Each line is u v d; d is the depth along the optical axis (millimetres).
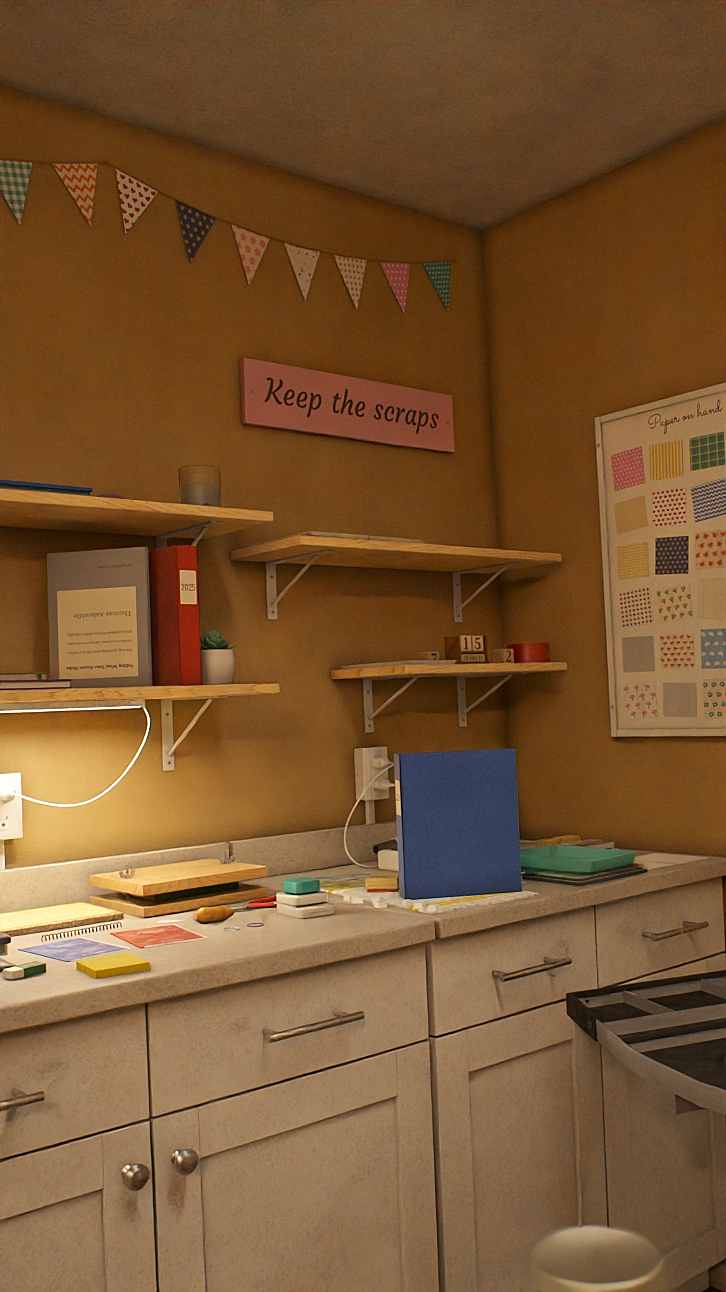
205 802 2315
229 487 2399
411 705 2675
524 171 2595
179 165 2371
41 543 2131
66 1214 1449
